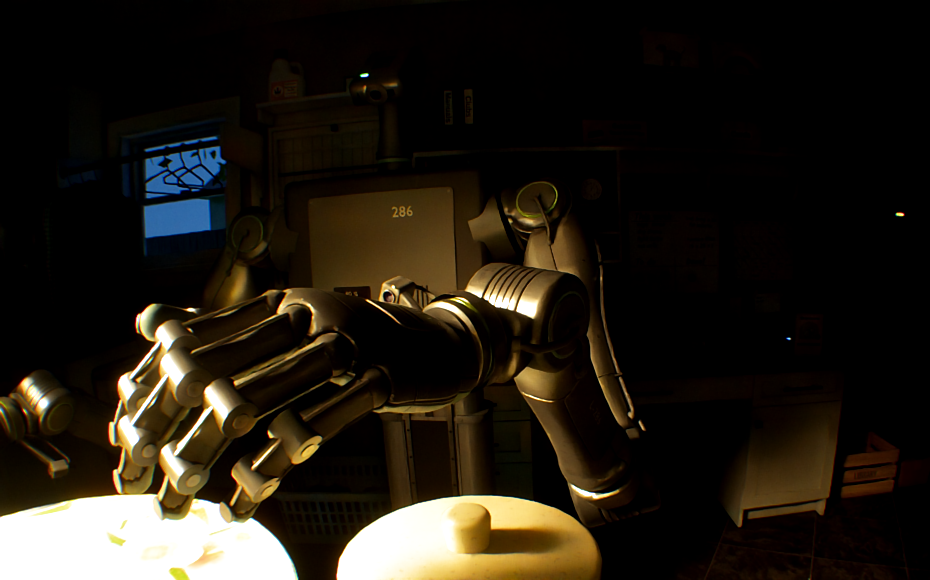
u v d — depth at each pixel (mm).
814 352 2229
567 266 785
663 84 2450
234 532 316
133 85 2350
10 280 2510
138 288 2398
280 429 208
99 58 2237
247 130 2256
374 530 307
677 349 2469
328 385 2677
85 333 2035
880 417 2796
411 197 854
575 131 2485
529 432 2221
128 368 2401
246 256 915
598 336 739
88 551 273
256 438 2456
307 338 244
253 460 206
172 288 2562
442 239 861
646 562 2146
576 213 856
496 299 390
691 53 2420
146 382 217
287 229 893
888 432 2712
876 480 2618
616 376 710
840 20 2335
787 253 2601
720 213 2553
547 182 850
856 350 2717
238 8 2085
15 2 1428
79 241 1983
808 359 2240
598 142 2297
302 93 2291
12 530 280
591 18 2383
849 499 2476
